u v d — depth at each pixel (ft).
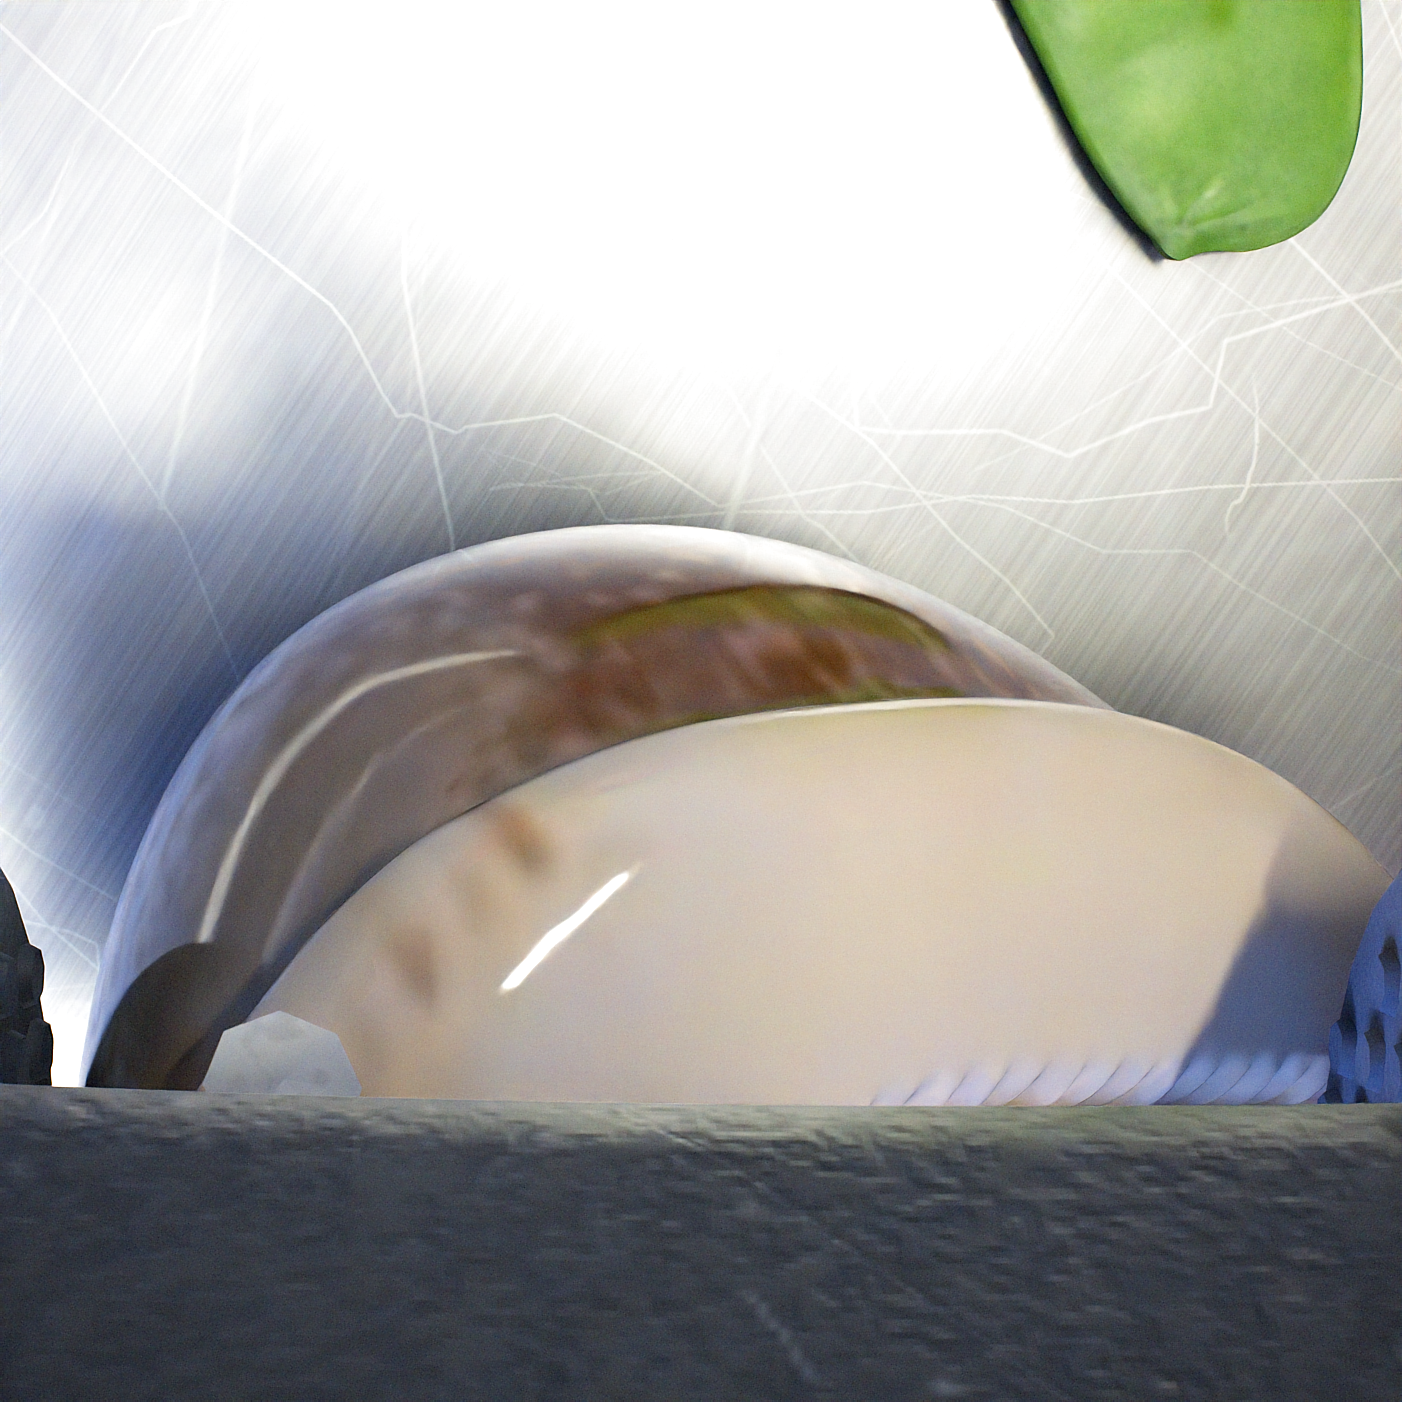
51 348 0.452
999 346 0.474
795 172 0.462
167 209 0.450
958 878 0.321
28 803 0.470
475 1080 0.290
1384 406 0.486
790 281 0.467
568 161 0.457
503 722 0.322
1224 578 0.489
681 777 0.304
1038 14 0.451
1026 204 0.469
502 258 0.459
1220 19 0.453
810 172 0.463
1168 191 0.459
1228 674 0.494
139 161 0.447
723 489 0.473
